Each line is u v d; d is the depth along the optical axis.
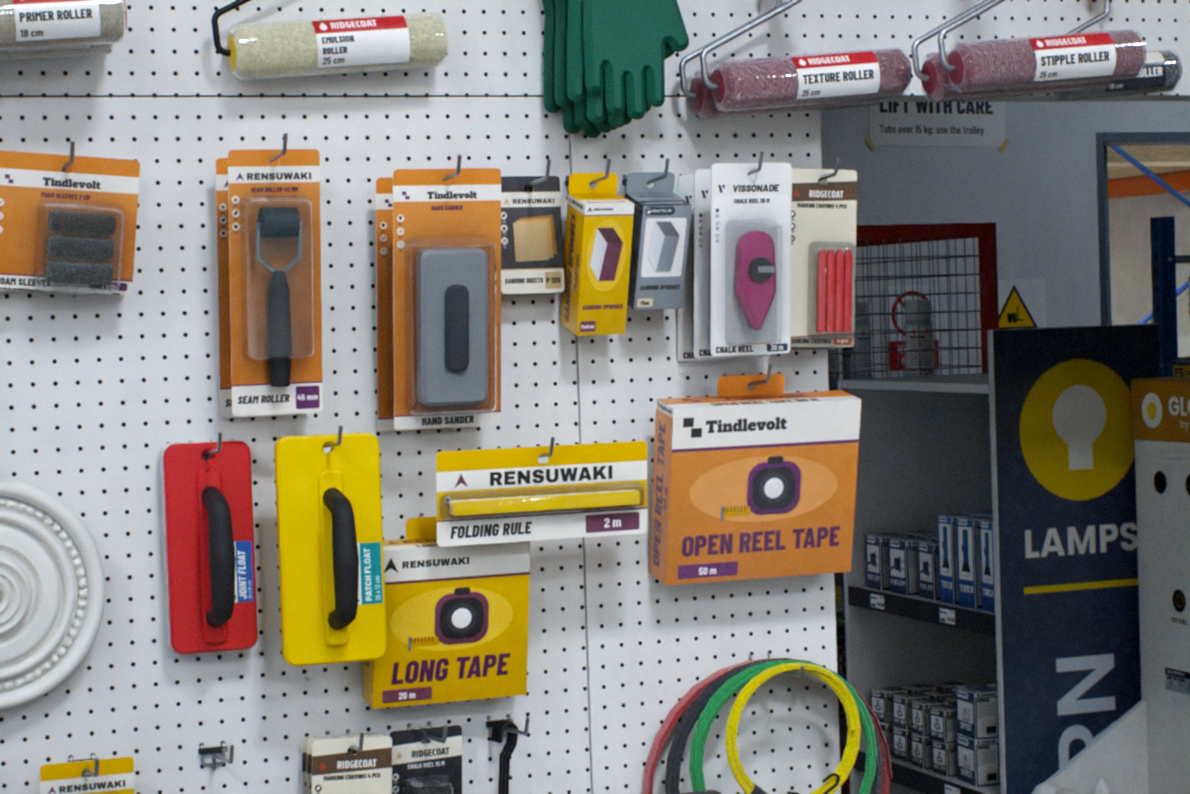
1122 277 11.873
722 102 2.975
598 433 3.042
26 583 2.750
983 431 5.238
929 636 5.201
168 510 2.816
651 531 3.050
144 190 2.839
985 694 4.716
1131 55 2.998
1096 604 4.622
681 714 3.088
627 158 3.049
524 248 2.966
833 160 7.959
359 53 2.856
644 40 2.919
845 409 3.051
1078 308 8.291
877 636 5.157
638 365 3.059
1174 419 4.418
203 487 2.822
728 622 3.109
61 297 2.808
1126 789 4.540
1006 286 8.188
